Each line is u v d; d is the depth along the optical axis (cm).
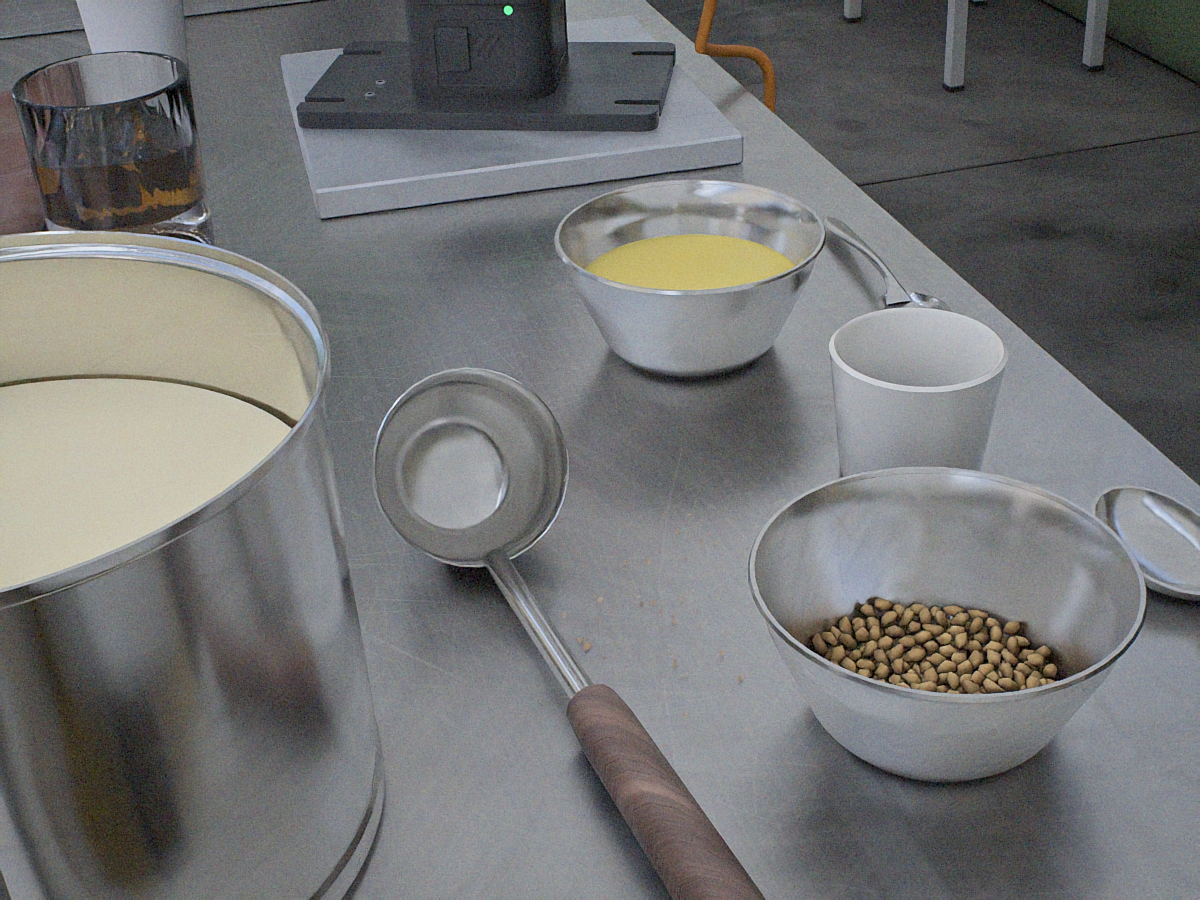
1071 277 266.8
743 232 75.1
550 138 91.0
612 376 71.1
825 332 73.8
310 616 41.7
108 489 46.0
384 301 78.3
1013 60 358.5
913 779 49.2
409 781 50.0
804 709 52.1
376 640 56.0
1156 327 251.0
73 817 37.6
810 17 390.5
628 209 75.0
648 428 67.3
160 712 37.8
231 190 90.9
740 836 47.5
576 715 49.8
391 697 53.4
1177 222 283.3
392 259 82.3
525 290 78.7
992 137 320.4
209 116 101.3
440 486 61.5
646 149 89.3
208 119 100.8
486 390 60.5
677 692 53.1
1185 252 272.6
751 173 90.0
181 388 50.8
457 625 56.5
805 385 69.8
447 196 87.8
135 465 47.1
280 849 42.4
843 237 80.3
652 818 45.3
